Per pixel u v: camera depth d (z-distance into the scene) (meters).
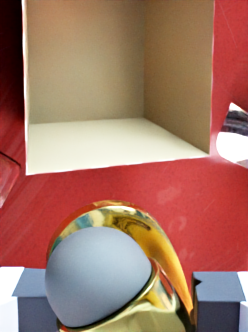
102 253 0.113
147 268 0.117
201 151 0.362
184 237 0.414
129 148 0.348
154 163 0.393
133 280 0.113
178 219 0.409
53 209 0.364
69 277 0.112
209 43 0.350
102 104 0.368
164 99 0.372
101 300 0.111
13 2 0.333
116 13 0.363
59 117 0.356
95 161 0.330
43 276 0.135
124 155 0.341
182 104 0.366
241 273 0.137
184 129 0.367
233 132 0.419
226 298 0.126
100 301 0.111
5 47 0.335
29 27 0.339
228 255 0.435
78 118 0.362
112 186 0.381
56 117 0.355
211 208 0.421
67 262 0.113
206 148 0.360
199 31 0.352
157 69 0.372
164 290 0.117
